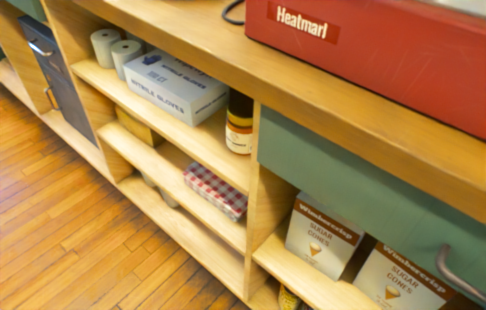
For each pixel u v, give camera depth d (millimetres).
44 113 1552
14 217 1297
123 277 1147
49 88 1342
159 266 1179
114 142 1042
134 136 1064
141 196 1242
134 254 1207
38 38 1146
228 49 440
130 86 824
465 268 362
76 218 1303
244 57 427
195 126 749
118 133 1071
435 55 313
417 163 317
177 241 1128
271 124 448
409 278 589
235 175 653
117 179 1270
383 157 340
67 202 1354
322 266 728
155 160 995
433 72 322
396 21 319
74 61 914
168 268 1175
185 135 727
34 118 1707
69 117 1438
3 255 1188
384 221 405
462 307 705
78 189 1402
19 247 1211
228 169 663
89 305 1079
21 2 835
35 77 1441
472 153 318
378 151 340
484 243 330
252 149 541
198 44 447
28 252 1199
